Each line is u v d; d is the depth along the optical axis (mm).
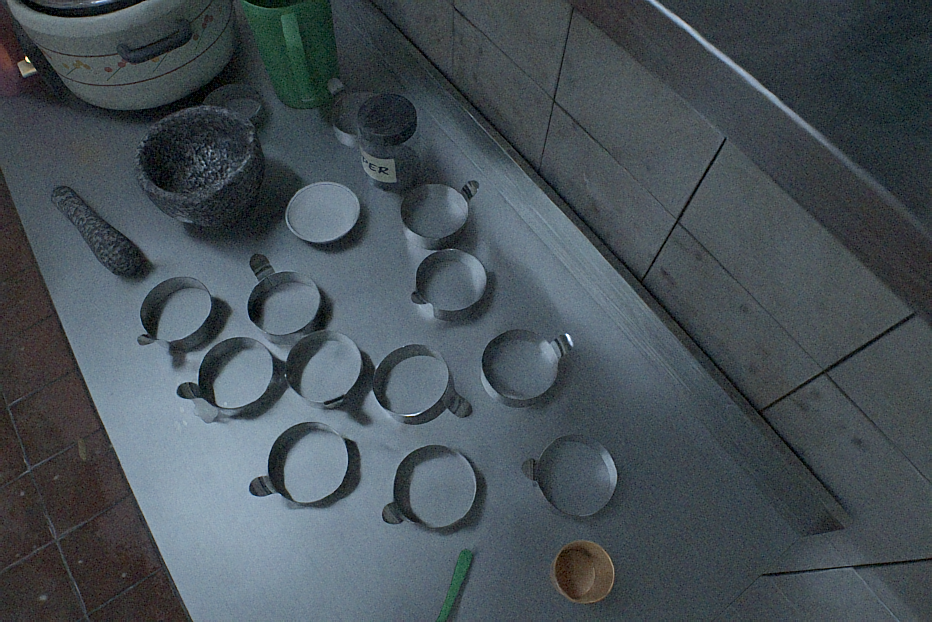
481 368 707
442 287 778
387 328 749
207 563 616
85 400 1499
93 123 891
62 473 1413
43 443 1444
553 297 777
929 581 537
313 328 735
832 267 458
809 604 752
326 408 695
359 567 622
